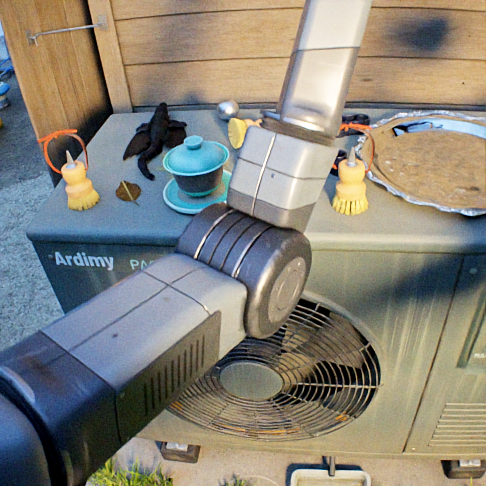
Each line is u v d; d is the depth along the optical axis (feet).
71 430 0.884
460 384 2.762
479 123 2.769
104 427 0.980
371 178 2.380
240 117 3.161
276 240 1.377
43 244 2.493
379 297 2.390
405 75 3.741
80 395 0.916
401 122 2.839
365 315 2.486
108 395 0.957
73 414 0.890
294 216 1.435
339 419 3.056
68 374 0.950
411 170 2.520
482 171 2.464
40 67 4.061
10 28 3.593
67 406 0.889
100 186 2.668
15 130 9.204
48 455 0.855
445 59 3.604
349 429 3.238
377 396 2.895
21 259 6.063
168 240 2.318
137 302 1.165
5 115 9.900
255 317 1.361
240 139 2.759
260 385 2.899
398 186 2.333
